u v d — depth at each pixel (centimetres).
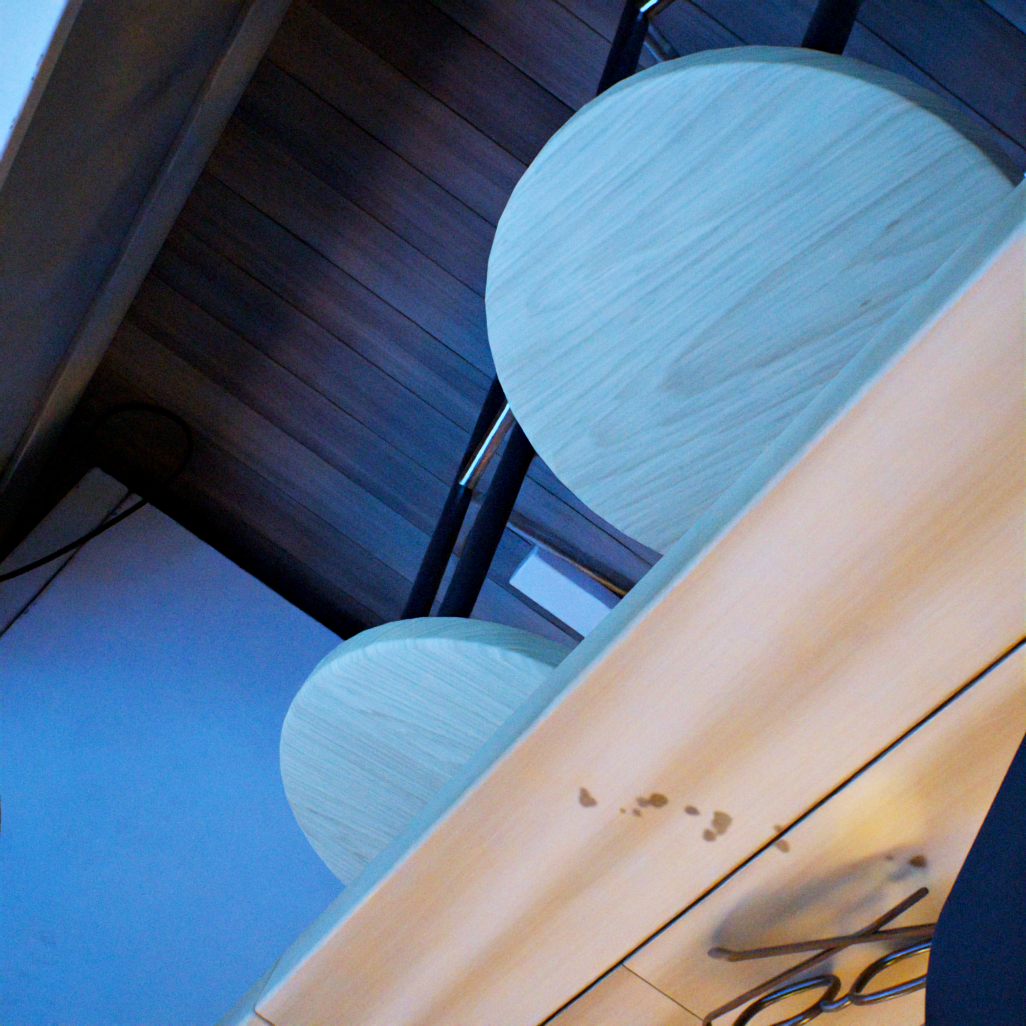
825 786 70.0
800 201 89.6
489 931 82.0
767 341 94.9
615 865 76.6
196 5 147.1
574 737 72.9
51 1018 165.5
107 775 185.2
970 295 55.9
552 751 73.8
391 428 203.6
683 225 92.5
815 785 70.2
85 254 170.9
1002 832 7.3
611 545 203.2
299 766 127.5
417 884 81.8
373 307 194.6
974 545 61.3
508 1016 85.3
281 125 184.9
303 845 192.7
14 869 173.0
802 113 86.8
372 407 202.7
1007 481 59.4
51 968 168.6
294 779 128.5
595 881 77.7
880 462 60.5
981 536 61.0
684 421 99.6
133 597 201.7
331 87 180.4
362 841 130.1
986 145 86.2
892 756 68.0
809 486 62.0
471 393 197.1
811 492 62.2
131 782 186.2
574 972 81.8
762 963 77.2
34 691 186.9
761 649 67.0
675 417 99.6
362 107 180.5
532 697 77.2
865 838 70.9
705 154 89.8
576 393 100.8
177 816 186.6
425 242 187.5
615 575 170.0
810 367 94.9
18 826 176.1
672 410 99.4
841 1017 77.6
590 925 79.5
